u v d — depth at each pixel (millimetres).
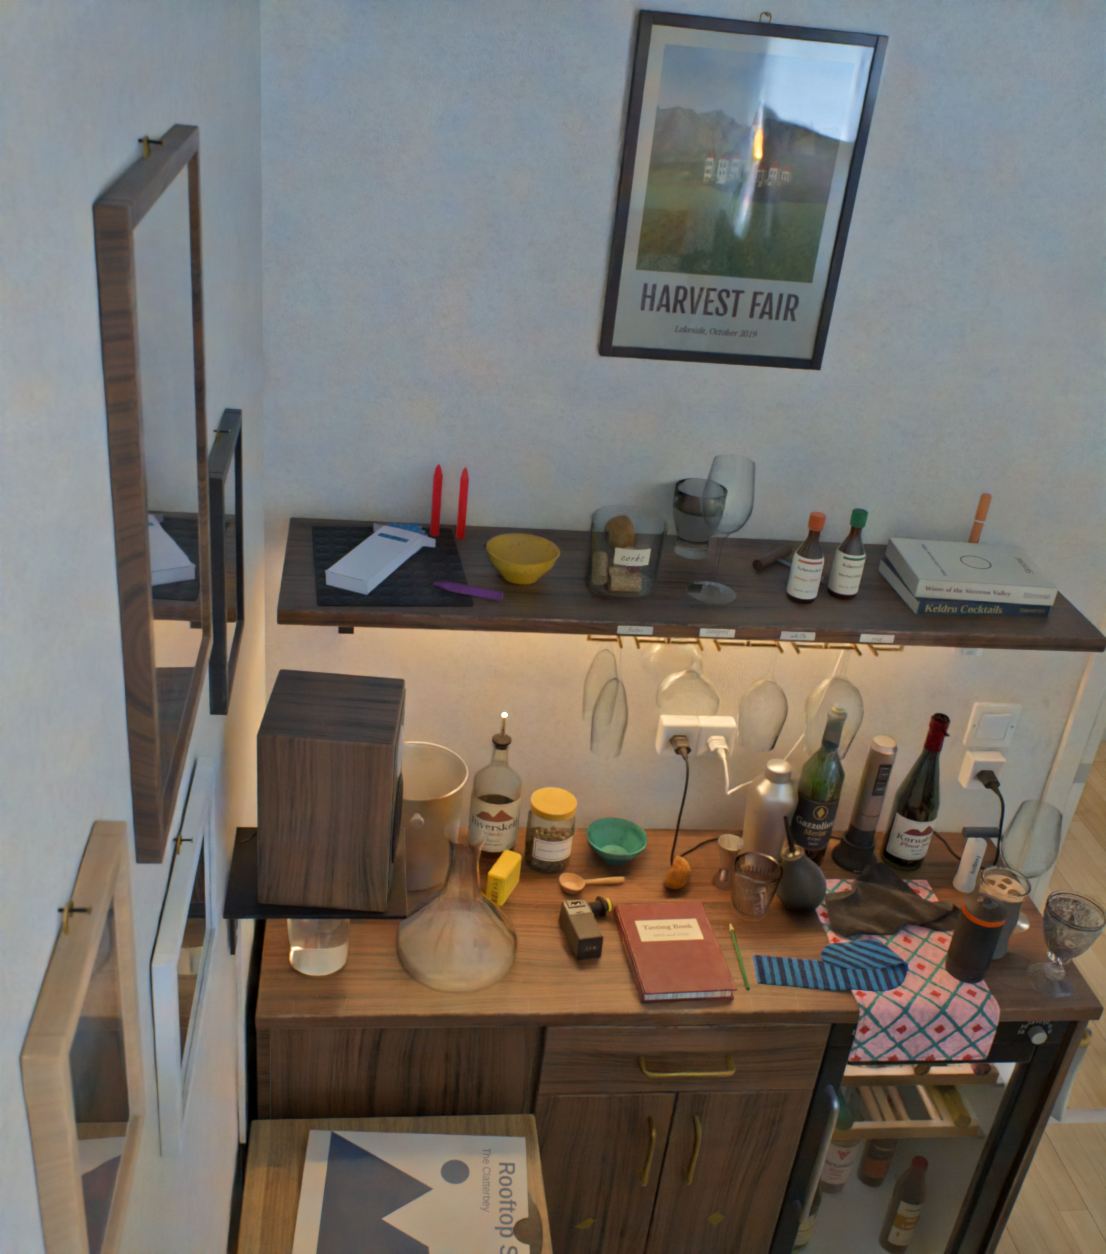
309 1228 1739
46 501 608
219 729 1428
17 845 574
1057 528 2159
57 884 656
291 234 1792
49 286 601
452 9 1678
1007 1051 2117
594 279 1870
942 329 1966
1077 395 2045
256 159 1666
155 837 885
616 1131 2064
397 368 1901
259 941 2196
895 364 1985
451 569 1877
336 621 1740
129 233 695
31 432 576
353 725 1435
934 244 1901
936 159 1841
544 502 2032
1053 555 2184
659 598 1867
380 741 1412
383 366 1897
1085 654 2292
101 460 733
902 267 1912
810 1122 2148
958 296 1944
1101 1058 3191
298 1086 1967
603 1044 1966
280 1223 1748
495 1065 1992
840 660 2183
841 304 1929
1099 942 3585
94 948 660
